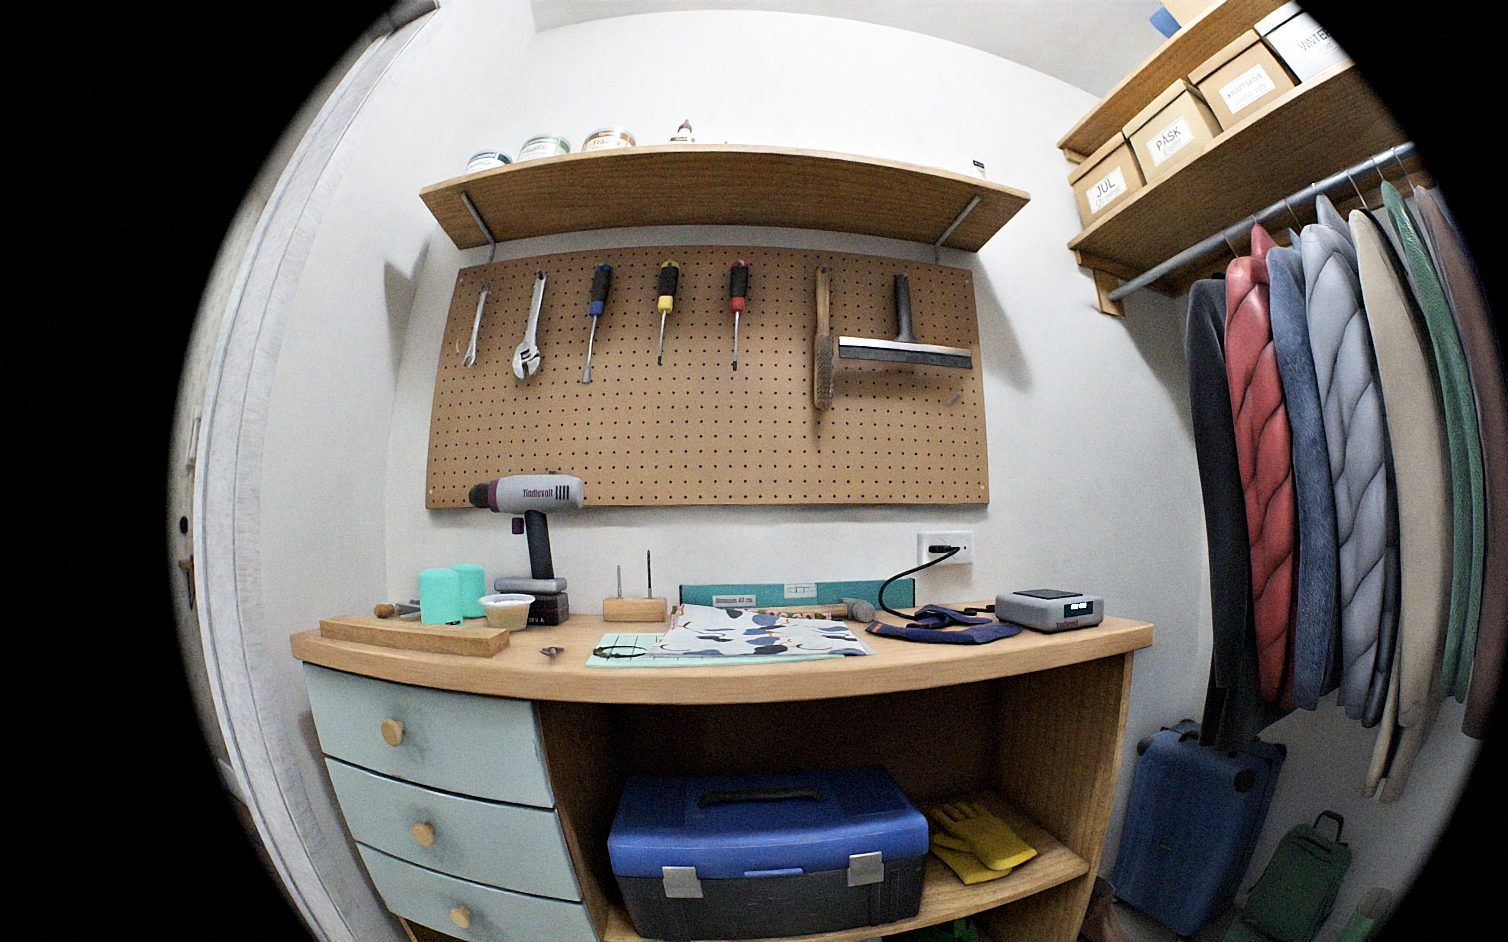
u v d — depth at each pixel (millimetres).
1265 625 527
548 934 416
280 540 381
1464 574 195
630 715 820
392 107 383
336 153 292
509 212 701
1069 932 623
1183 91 597
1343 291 349
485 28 521
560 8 713
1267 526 530
